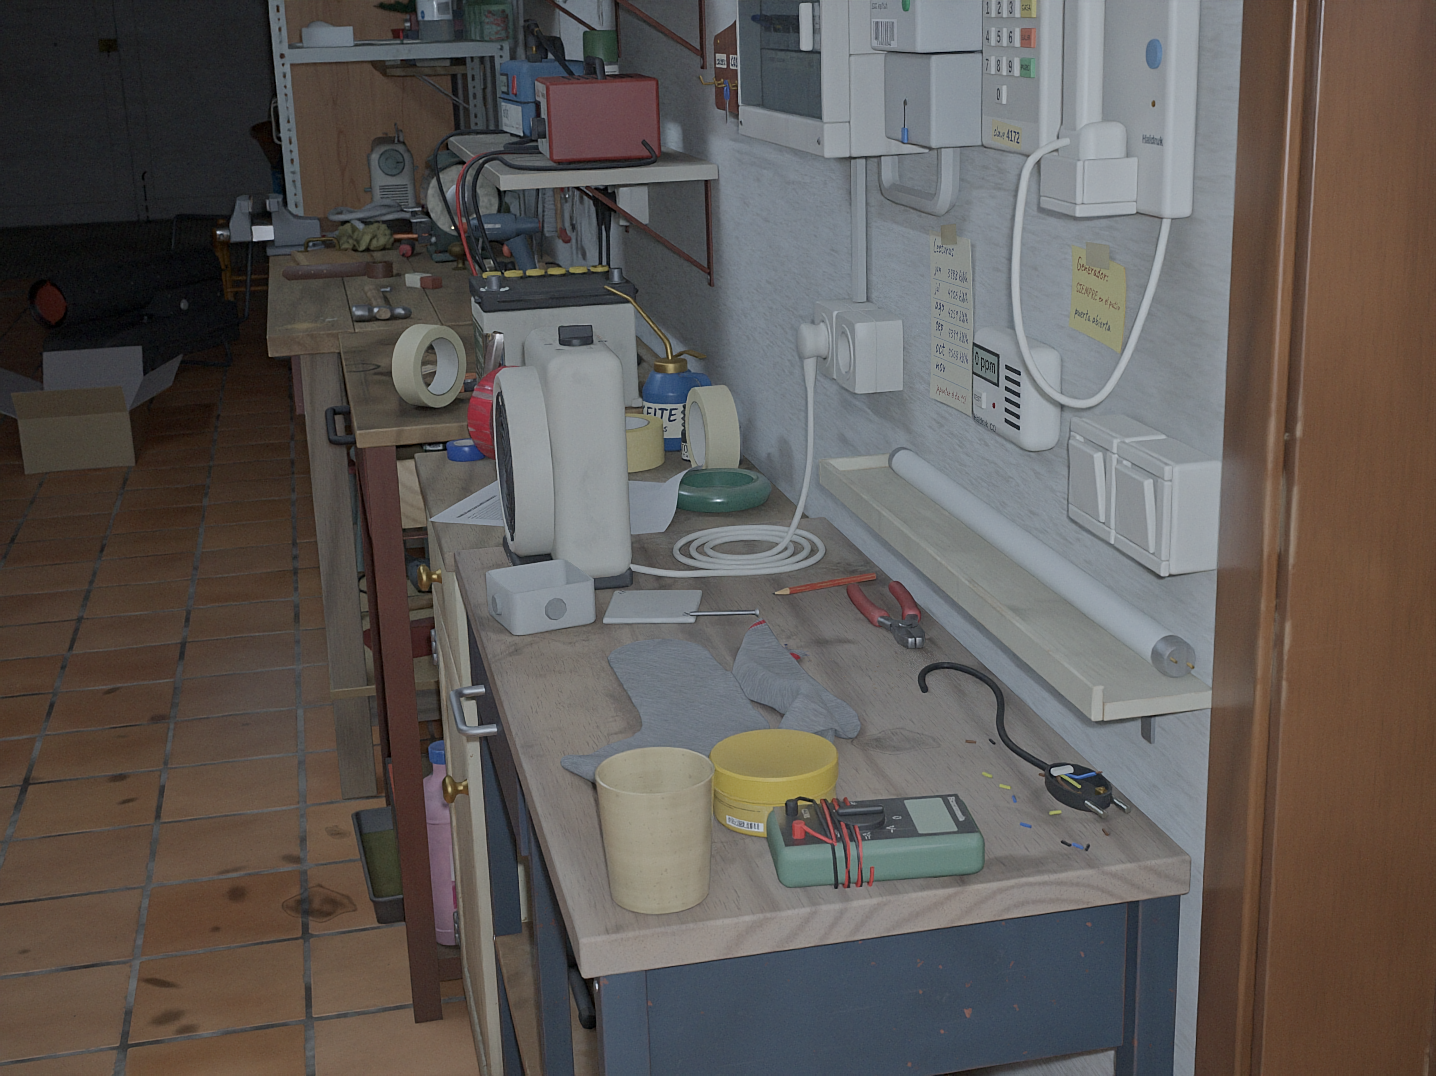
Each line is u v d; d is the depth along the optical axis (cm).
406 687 255.7
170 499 565.7
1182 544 116.6
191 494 570.8
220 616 454.6
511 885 204.6
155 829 337.1
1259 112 105.4
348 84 603.1
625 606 174.8
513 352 247.8
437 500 220.8
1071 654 126.8
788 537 191.3
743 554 192.0
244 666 419.3
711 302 258.4
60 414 599.5
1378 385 107.2
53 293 698.5
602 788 115.8
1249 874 115.6
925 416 172.0
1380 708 113.2
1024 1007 125.7
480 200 395.2
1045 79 130.6
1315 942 116.8
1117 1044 128.2
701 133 254.7
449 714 244.6
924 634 162.8
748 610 171.3
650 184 294.8
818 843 119.2
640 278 311.3
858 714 148.4
